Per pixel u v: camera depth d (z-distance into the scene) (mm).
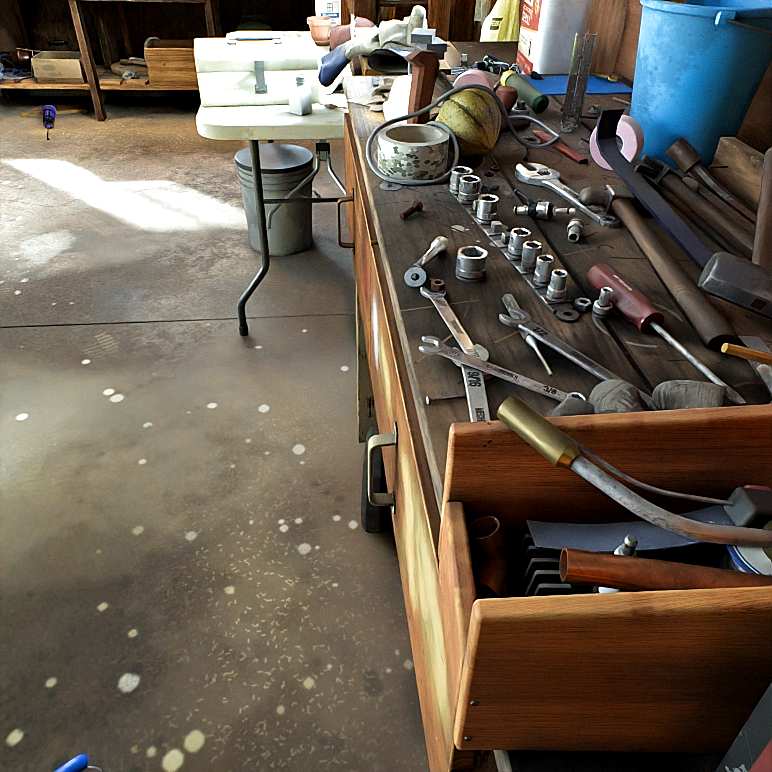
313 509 1701
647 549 352
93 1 4201
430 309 659
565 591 356
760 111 1008
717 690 297
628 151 948
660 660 283
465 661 293
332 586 1520
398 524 744
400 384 672
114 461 1824
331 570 1554
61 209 3126
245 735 1260
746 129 1041
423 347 571
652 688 296
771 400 555
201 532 1636
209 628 1432
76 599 1485
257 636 1419
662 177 848
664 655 281
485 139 954
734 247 782
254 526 1653
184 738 1255
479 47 1819
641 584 315
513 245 730
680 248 778
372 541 1623
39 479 1768
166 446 1875
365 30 1776
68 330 2328
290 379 2131
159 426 1941
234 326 2371
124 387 2082
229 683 1338
